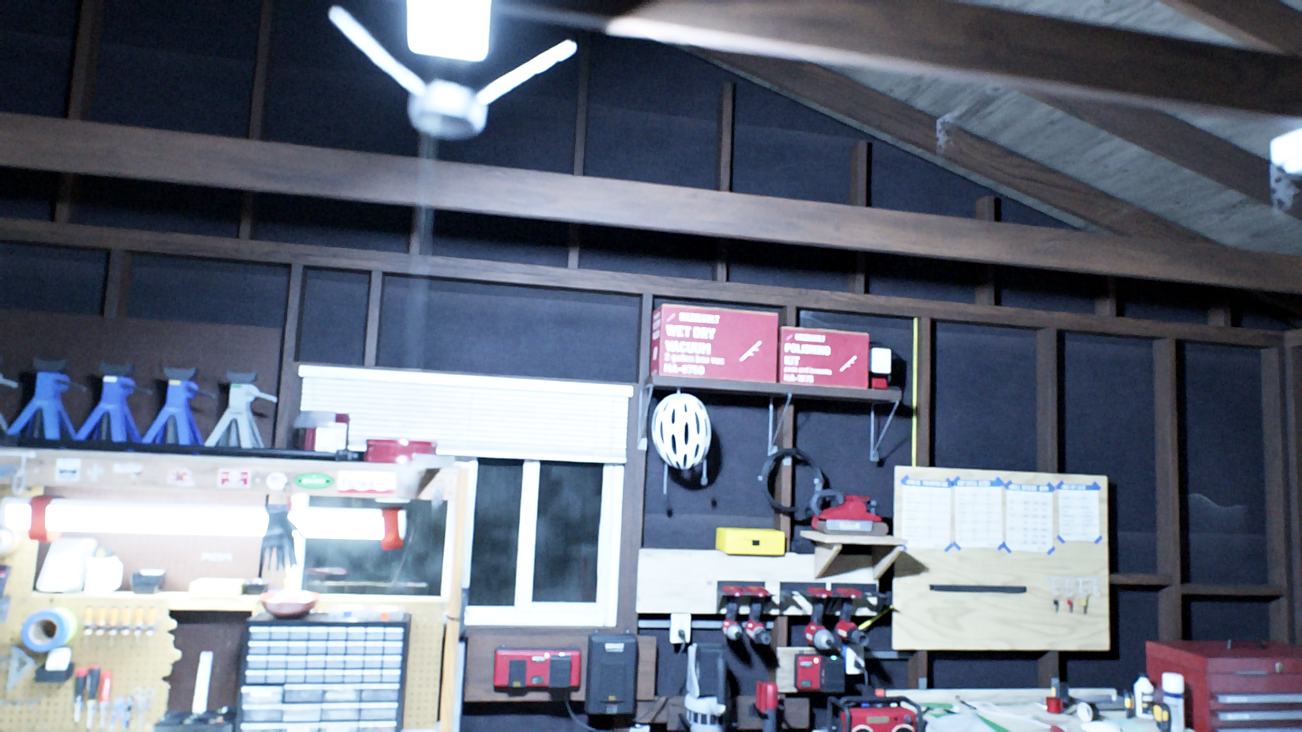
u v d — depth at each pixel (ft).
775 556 11.040
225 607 9.416
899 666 11.593
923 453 11.658
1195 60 5.524
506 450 10.499
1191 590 12.272
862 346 10.953
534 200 8.649
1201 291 13.154
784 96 12.425
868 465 11.795
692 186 11.697
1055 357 12.208
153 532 9.684
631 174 11.542
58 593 9.178
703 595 10.805
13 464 8.481
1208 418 12.951
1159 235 12.106
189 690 9.596
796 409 11.670
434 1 3.820
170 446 8.879
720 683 9.841
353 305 10.661
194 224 10.390
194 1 10.650
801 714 10.900
